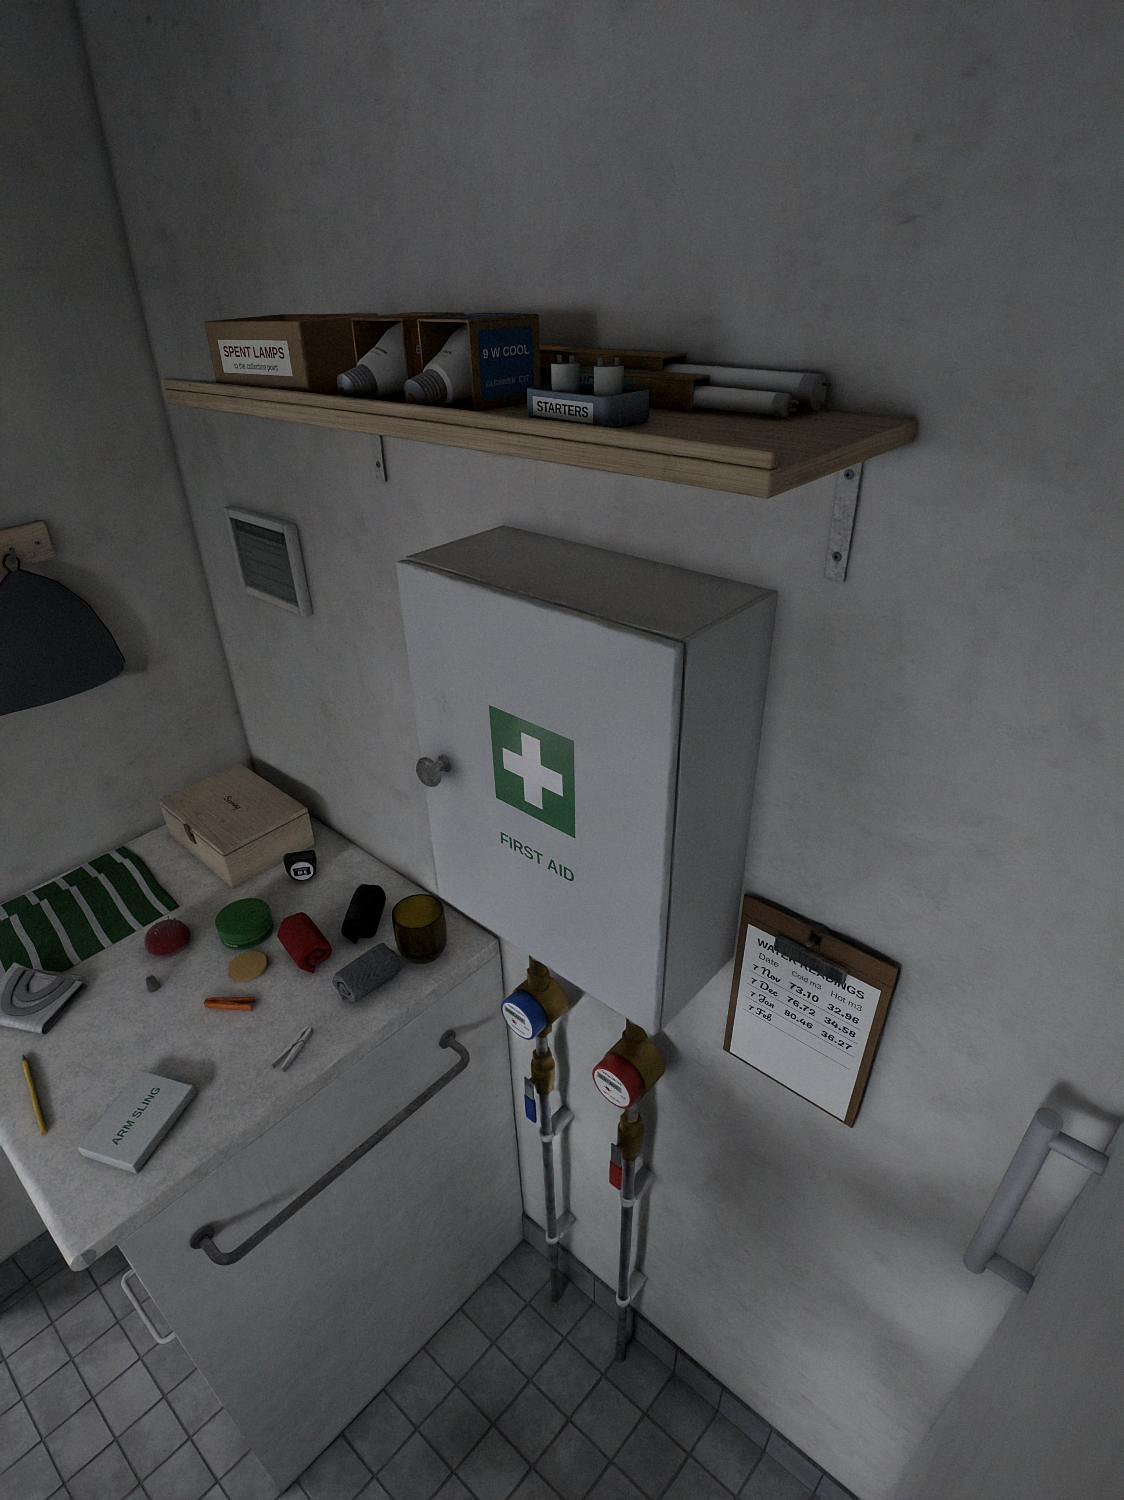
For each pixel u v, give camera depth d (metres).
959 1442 0.691
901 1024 0.812
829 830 0.776
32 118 1.057
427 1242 1.445
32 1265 1.672
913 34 0.479
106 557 1.338
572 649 0.691
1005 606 0.586
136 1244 0.932
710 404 0.601
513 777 0.823
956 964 0.739
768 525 0.689
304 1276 1.202
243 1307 1.118
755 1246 1.161
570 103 0.647
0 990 1.182
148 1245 0.946
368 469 1.026
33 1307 1.635
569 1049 1.287
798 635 0.713
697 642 0.633
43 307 1.149
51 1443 1.427
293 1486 1.378
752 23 0.535
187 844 1.484
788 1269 1.129
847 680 0.698
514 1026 1.160
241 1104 1.037
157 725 1.507
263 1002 1.183
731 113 0.570
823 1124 0.953
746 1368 1.337
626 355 0.661
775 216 0.580
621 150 0.636
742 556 0.718
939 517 0.592
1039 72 0.447
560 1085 1.358
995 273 0.505
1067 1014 0.683
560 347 0.726
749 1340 1.290
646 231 0.651
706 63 0.566
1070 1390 0.384
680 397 0.611
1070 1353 0.427
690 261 0.638
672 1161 1.218
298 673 1.385
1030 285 0.495
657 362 0.645
